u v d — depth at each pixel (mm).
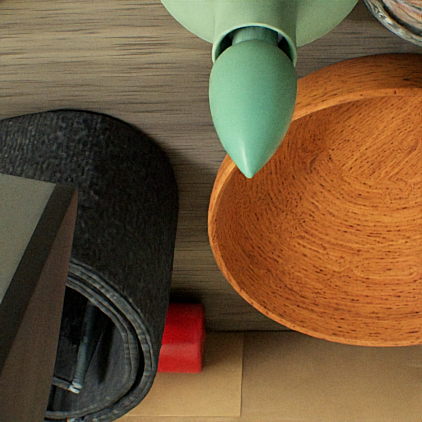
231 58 243
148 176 386
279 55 244
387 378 456
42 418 92
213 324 477
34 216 79
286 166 383
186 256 445
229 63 242
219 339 475
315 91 318
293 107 243
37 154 370
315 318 392
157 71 376
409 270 401
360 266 402
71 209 85
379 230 402
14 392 67
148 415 451
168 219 391
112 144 381
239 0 257
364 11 353
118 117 392
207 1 275
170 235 391
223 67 243
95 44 369
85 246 342
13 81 382
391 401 448
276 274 390
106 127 385
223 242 363
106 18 361
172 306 453
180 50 369
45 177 360
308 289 396
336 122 378
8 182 84
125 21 361
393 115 374
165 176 396
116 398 376
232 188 363
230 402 452
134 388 376
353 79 315
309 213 396
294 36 257
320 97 314
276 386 457
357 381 456
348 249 402
